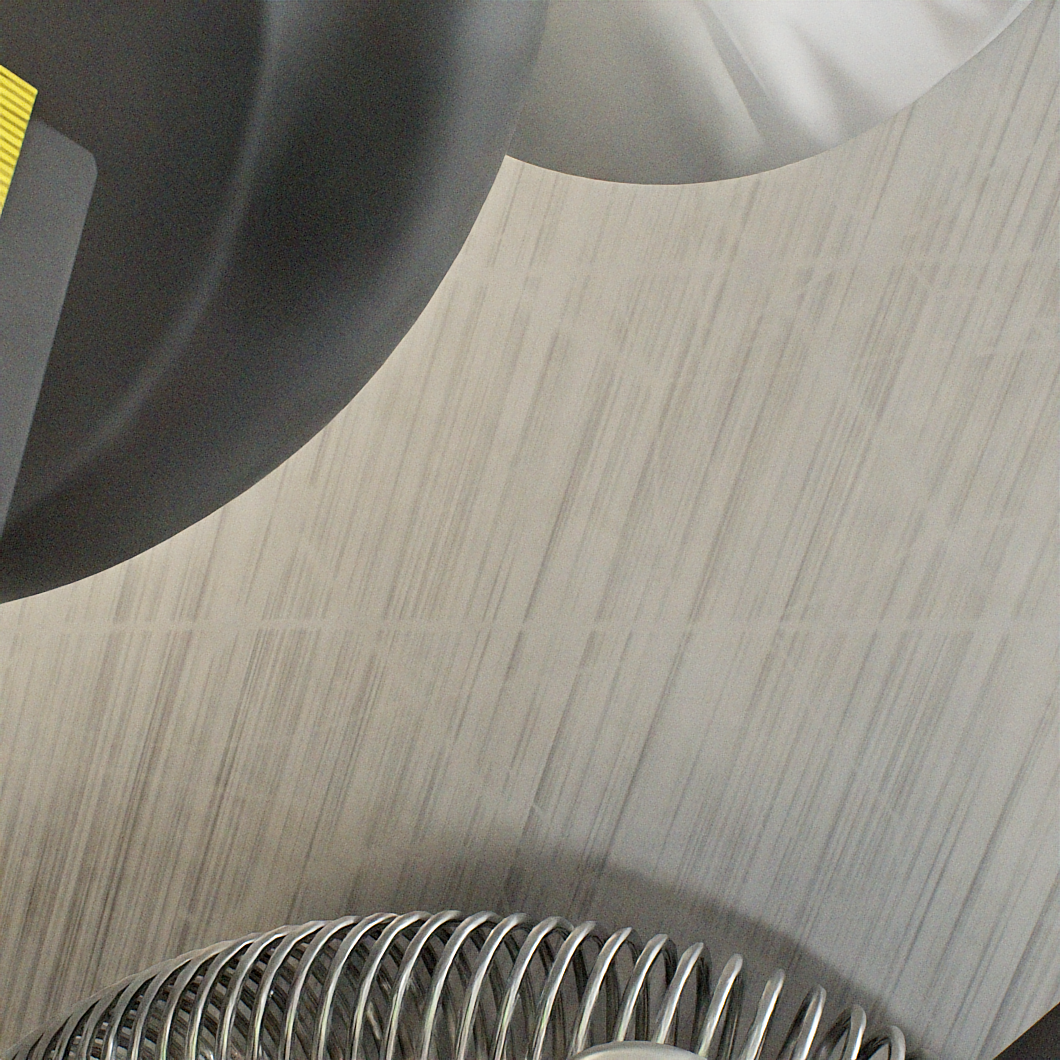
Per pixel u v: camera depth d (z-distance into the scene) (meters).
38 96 0.069
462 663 0.170
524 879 0.173
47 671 0.184
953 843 0.160
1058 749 0.156
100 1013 0.164
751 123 0.142
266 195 0.069
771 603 0.161
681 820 0.167
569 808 0.170
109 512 0.075
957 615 0.156
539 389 0.163
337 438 0.169
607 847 0.170
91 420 0.072
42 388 0.072
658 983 0.171
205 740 0.180
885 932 0.163
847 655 0.159
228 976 0.171
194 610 0.177
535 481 0.165
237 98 0.068
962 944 0.161
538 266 0.161
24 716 0.185
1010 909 0.160
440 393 0.166
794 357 0.156
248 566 0.175
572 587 0.166
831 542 0.158
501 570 0.167
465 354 0.164
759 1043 0.148
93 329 0.071
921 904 0.162
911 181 0.150
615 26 0.140
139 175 0.069
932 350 0.152
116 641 0.181
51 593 0.182
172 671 0.179
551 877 0.172
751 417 0.158
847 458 0.156
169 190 0.069
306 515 0.172
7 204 0.056
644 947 0.154
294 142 0.068
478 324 0.163
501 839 0.173
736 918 0.167
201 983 0.160
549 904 0.172
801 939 0.166
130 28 0.068
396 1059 0.180
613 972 0.163
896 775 0.160
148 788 0.183
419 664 0.171
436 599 0.170
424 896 0.176
